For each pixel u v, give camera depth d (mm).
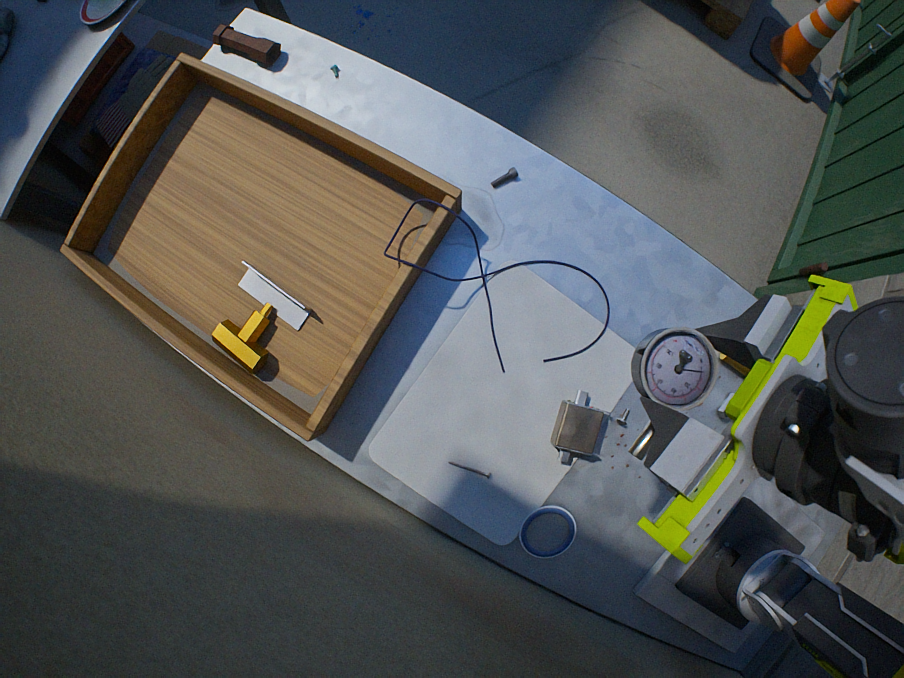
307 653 250
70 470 252
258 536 346
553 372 586
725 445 247
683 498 257
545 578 580
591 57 1368
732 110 1362
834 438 172
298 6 1379
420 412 585
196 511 320
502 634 410
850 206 1043
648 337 339
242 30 606
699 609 559
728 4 1229
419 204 586
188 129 593
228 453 446
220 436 469
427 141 598
